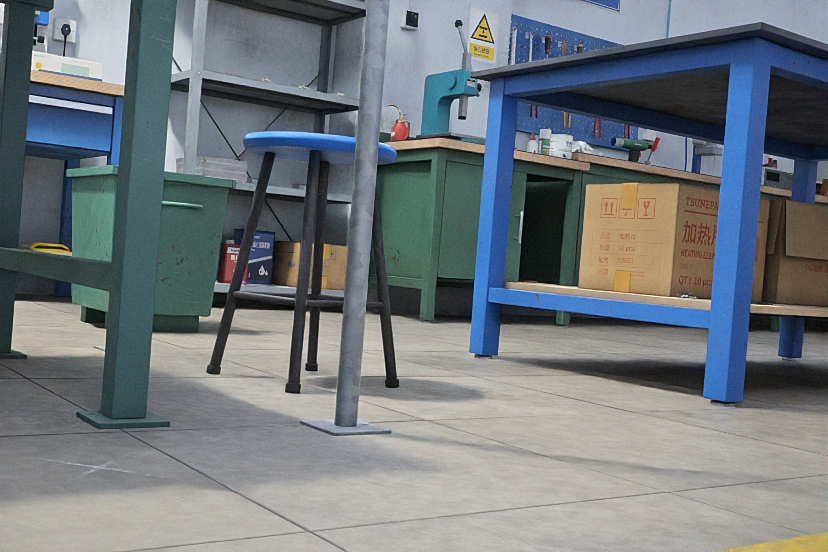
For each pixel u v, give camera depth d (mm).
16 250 1843
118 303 1363
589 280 2616
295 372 1811
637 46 2292
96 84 3482
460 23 4727
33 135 3411
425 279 4182
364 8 4363
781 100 2770
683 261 2439
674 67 2258
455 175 4216
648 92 2806
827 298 2789
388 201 4521
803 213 2697
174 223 2769
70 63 3630
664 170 5119
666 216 2434
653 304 2303
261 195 1980
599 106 2964
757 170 2109
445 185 4189
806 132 3294
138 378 1379
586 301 2442
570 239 4633
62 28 3996
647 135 6072
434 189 4165
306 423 1477
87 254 2851
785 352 3626
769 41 2107
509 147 2761
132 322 1370
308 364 2164
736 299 2093
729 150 2118
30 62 1994
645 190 2488
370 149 1460
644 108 3075
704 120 3213
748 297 2116
